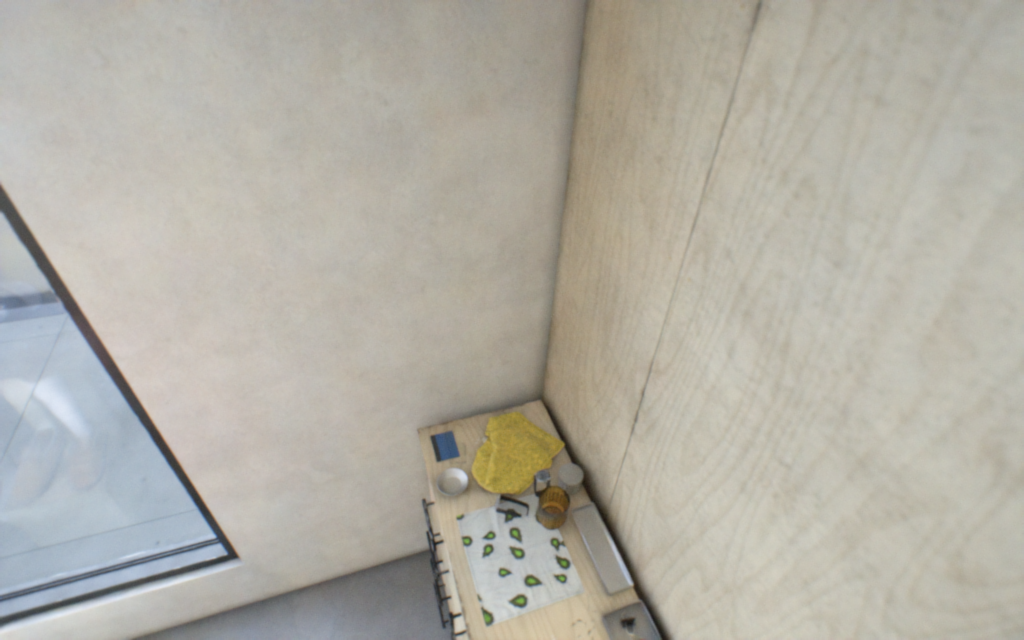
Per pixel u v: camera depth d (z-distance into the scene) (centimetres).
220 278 119.2
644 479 121.2
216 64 93.6
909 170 52.8
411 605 211.1
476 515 145.6
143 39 88.1
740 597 93.5
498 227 135.1
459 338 155.3
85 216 102.1
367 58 100.8
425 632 203.9
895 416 59.0
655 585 125.7
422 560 225.0
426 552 227.7
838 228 61.6
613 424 132.1
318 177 112.1
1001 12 43.5
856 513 66.4
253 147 104.2
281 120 102.8
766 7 65.6
